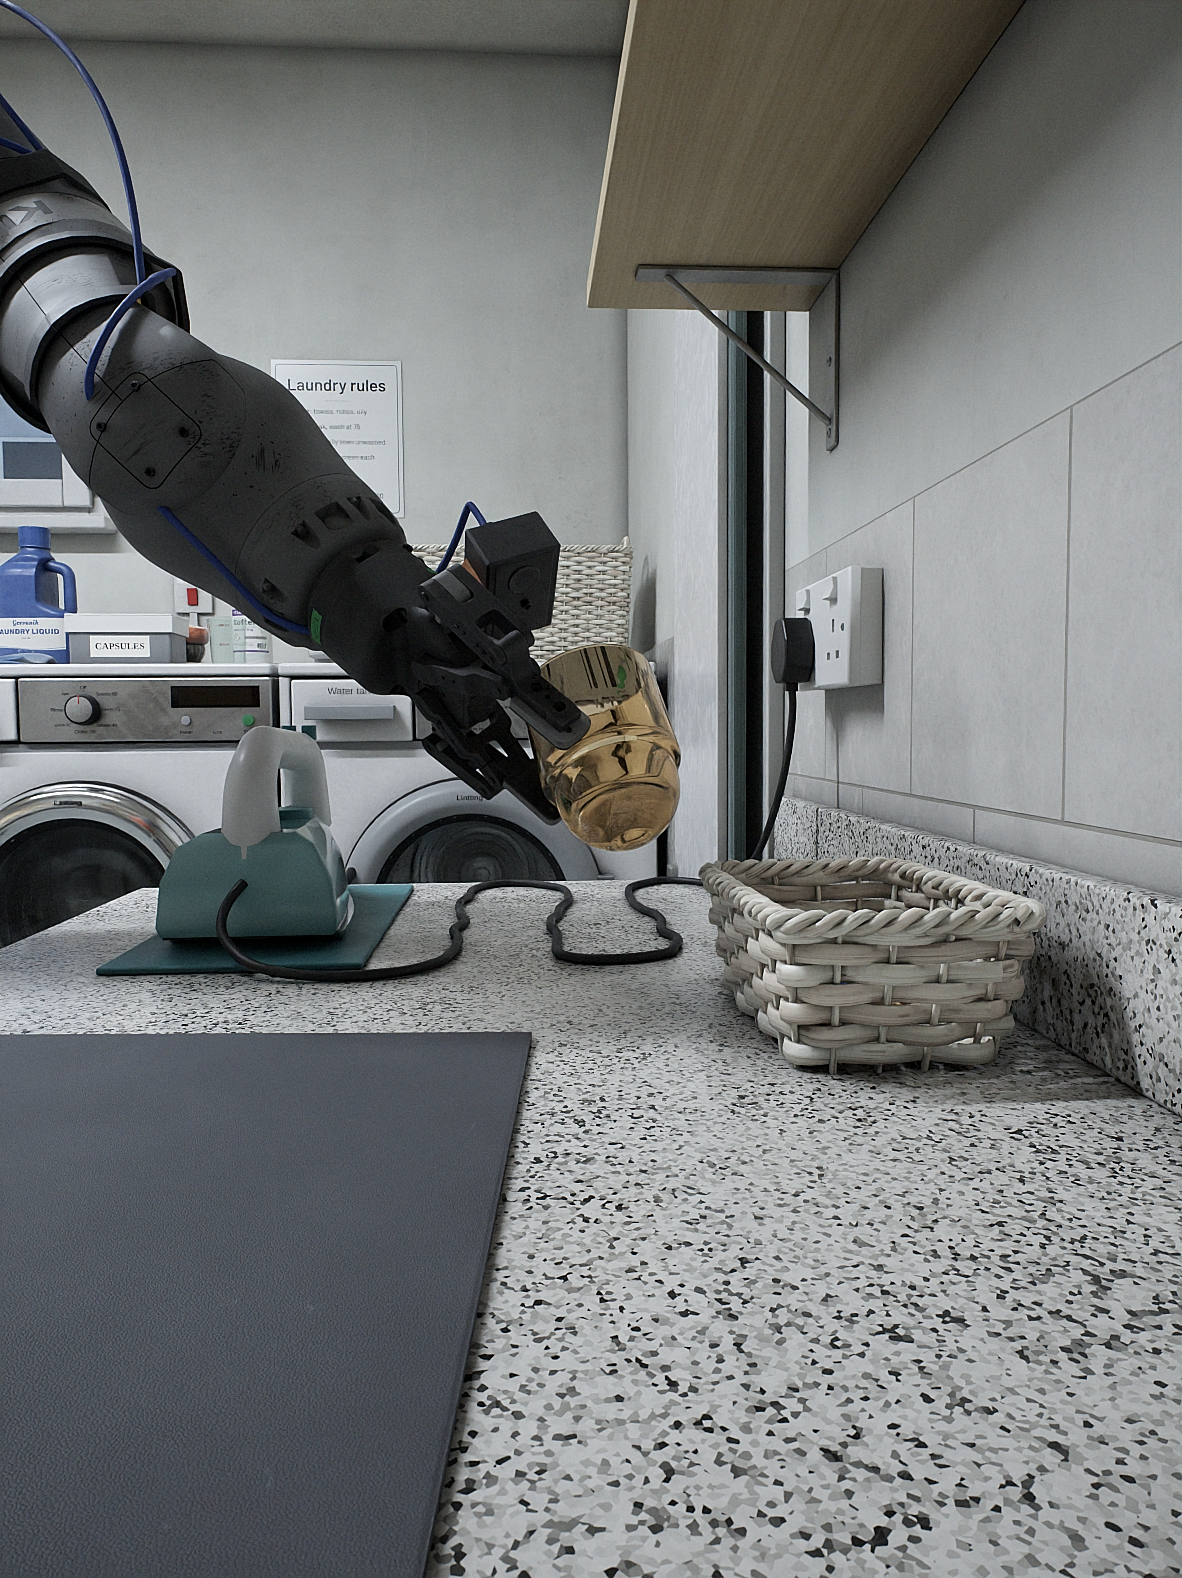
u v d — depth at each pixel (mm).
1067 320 502
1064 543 507
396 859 1824
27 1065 458
